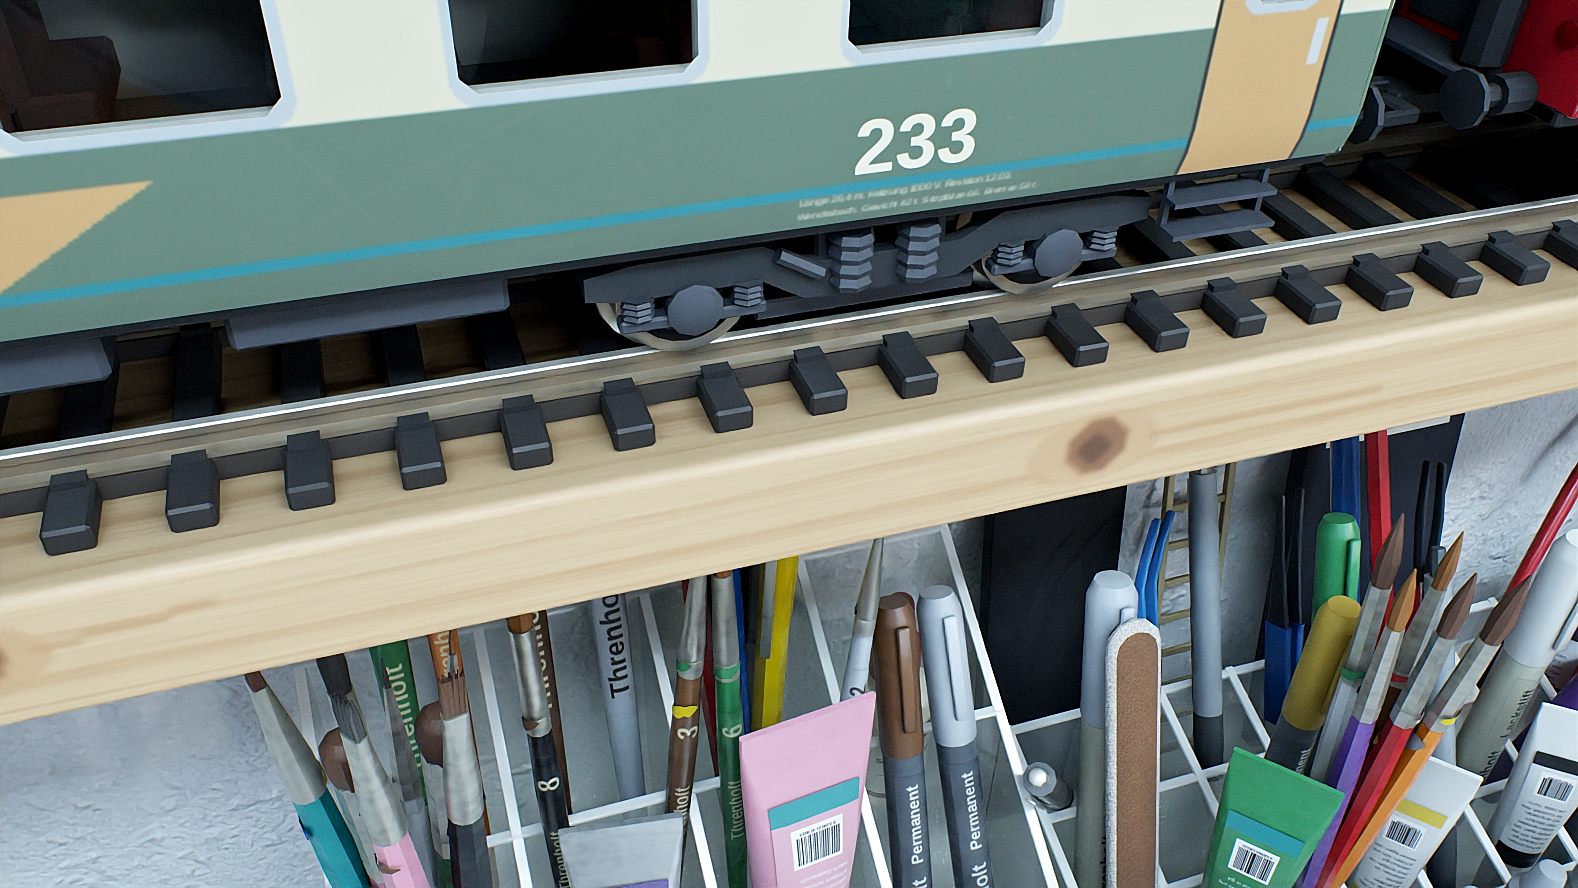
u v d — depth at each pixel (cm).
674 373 19.4
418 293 16.7
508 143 15.1
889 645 36.7
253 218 14.6
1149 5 16.8
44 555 16.7
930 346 20.7
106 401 18.8
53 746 38.3
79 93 16.9
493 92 14.7
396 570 17.7
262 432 17.9
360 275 15.6
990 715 40.0
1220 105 18.2
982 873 39.7
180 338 20.1
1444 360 22.4
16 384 15.6
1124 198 19.5
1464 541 56.9
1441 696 35.9
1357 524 42.0
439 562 17.8
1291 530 48.7
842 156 16.7
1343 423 22.5
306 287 15.5
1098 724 40.1
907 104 16.5
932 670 37.7
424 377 19.4
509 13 20.4
